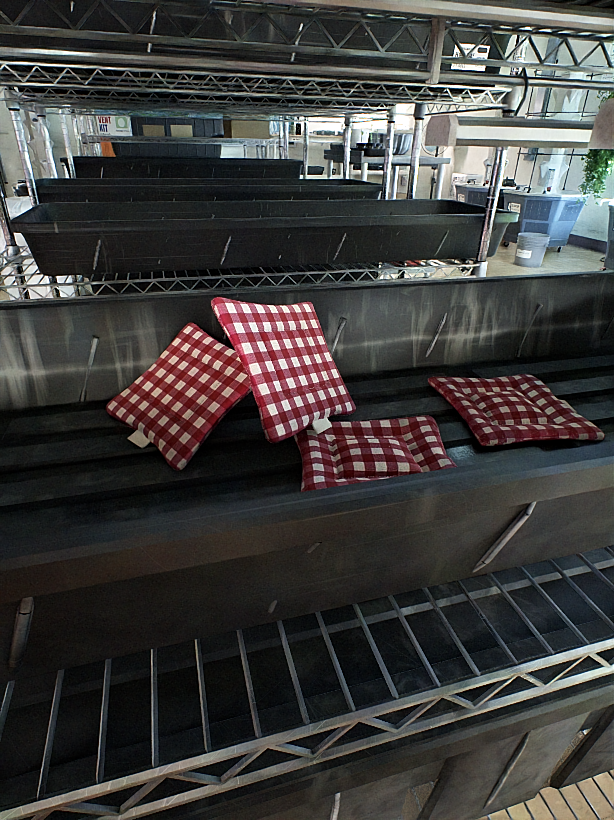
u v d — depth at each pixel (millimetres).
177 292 1085
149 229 1041
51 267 1049
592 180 3468
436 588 485
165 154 4973
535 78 451
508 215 1251
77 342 515
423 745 369
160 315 530
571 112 3866
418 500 239
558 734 485
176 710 383
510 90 1075
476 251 1306
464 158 6389
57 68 914
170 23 905
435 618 461
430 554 300
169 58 370
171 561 214
